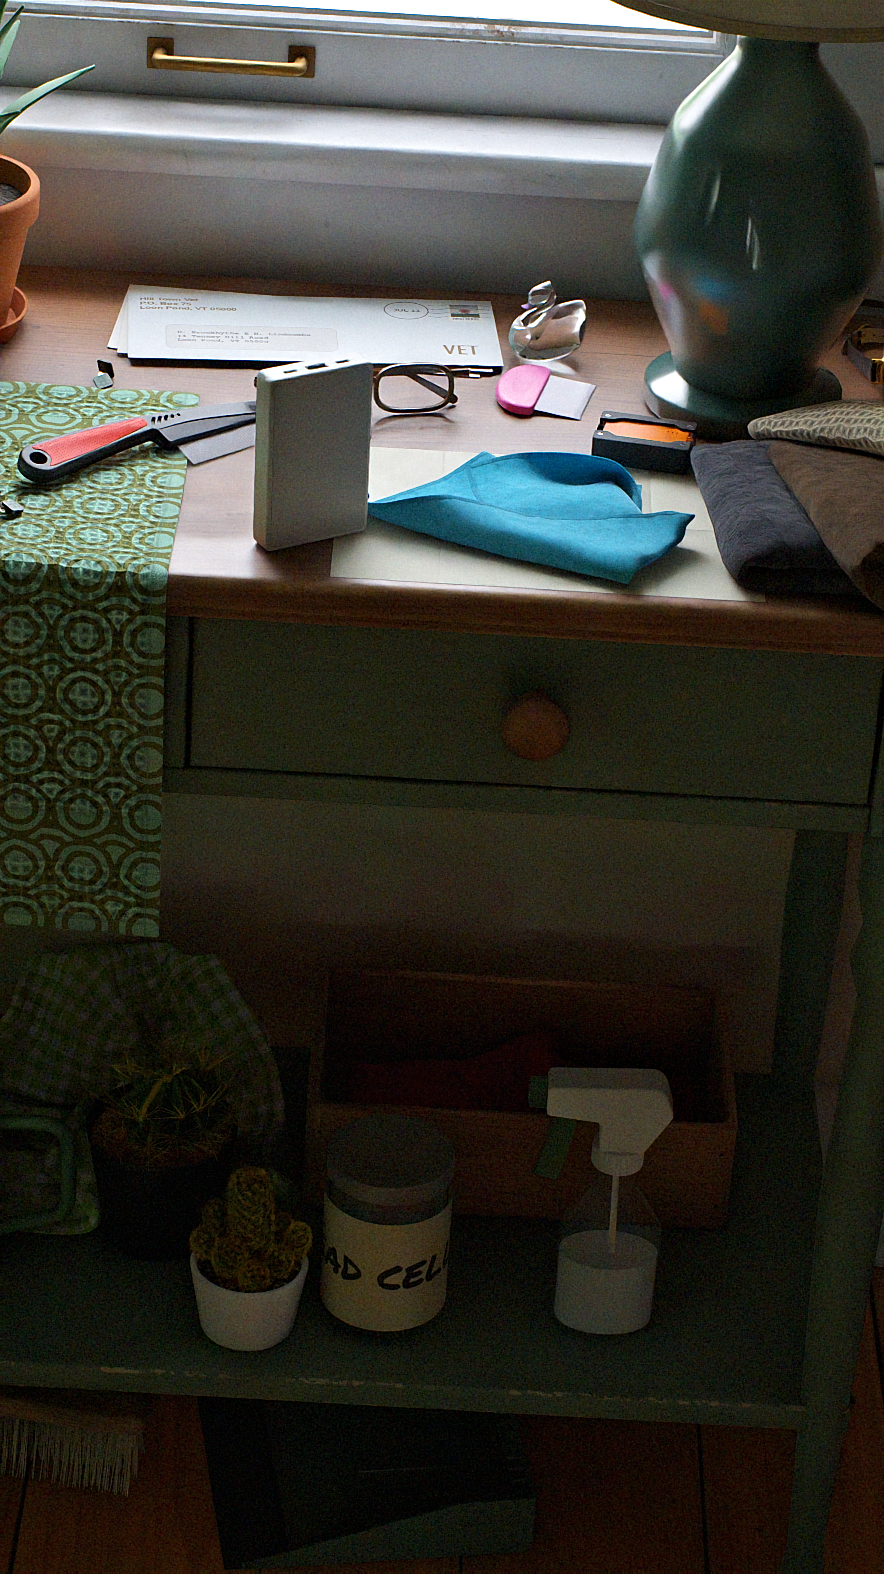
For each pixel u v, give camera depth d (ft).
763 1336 8.619
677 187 7.733
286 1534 8.871
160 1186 8.580
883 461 7.484
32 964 9.139
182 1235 8.696
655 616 7.309
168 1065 8.603
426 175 8.385
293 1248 8.451
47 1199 8.897
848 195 7.707
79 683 7.385
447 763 7.592
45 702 7.410
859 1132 8.015
